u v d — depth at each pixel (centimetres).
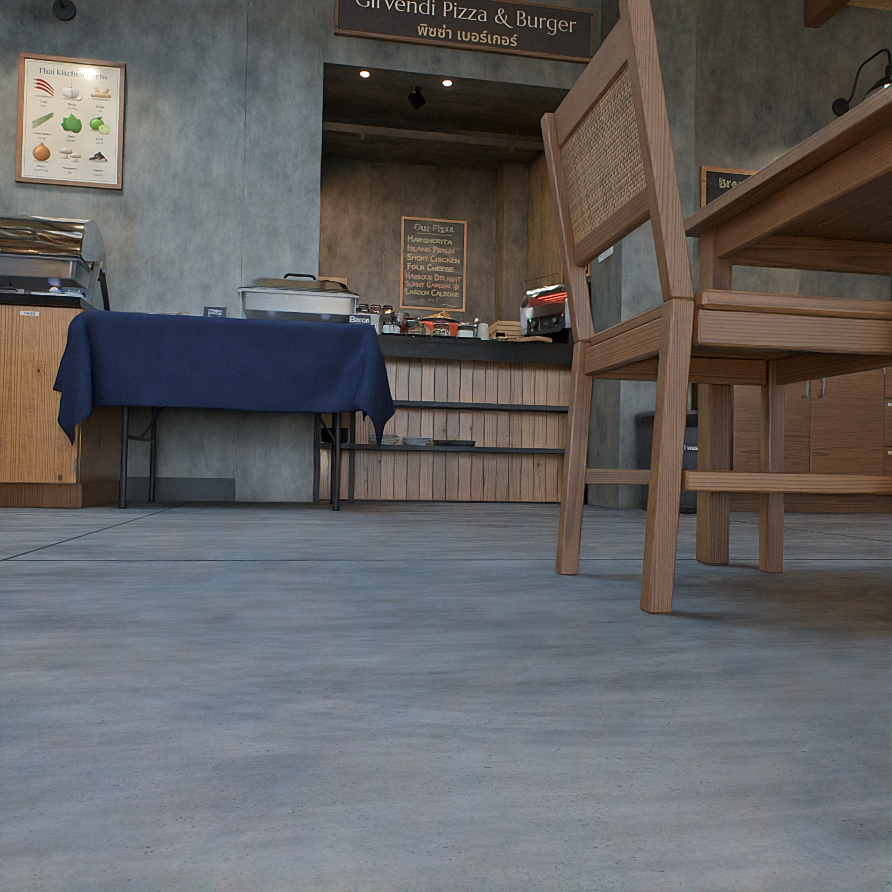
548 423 442.3
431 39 414.1
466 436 433.7
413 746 53.5
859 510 404.9
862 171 118.9
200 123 395.4
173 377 312.6
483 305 688.9
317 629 91.0
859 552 195.2
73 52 385.4
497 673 73.0
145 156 390.4
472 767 49.9
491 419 436.5
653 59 106.8
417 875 36.6
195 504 359.0
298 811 43.1
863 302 109.6
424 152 654.1
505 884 35.9
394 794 45.6
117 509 310.3
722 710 63.0
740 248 154.3
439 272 681.3
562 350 423.8
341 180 669.0
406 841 39.9
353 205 670.4
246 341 318.7
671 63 403.8
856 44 474.3
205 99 396.1
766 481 107.8
